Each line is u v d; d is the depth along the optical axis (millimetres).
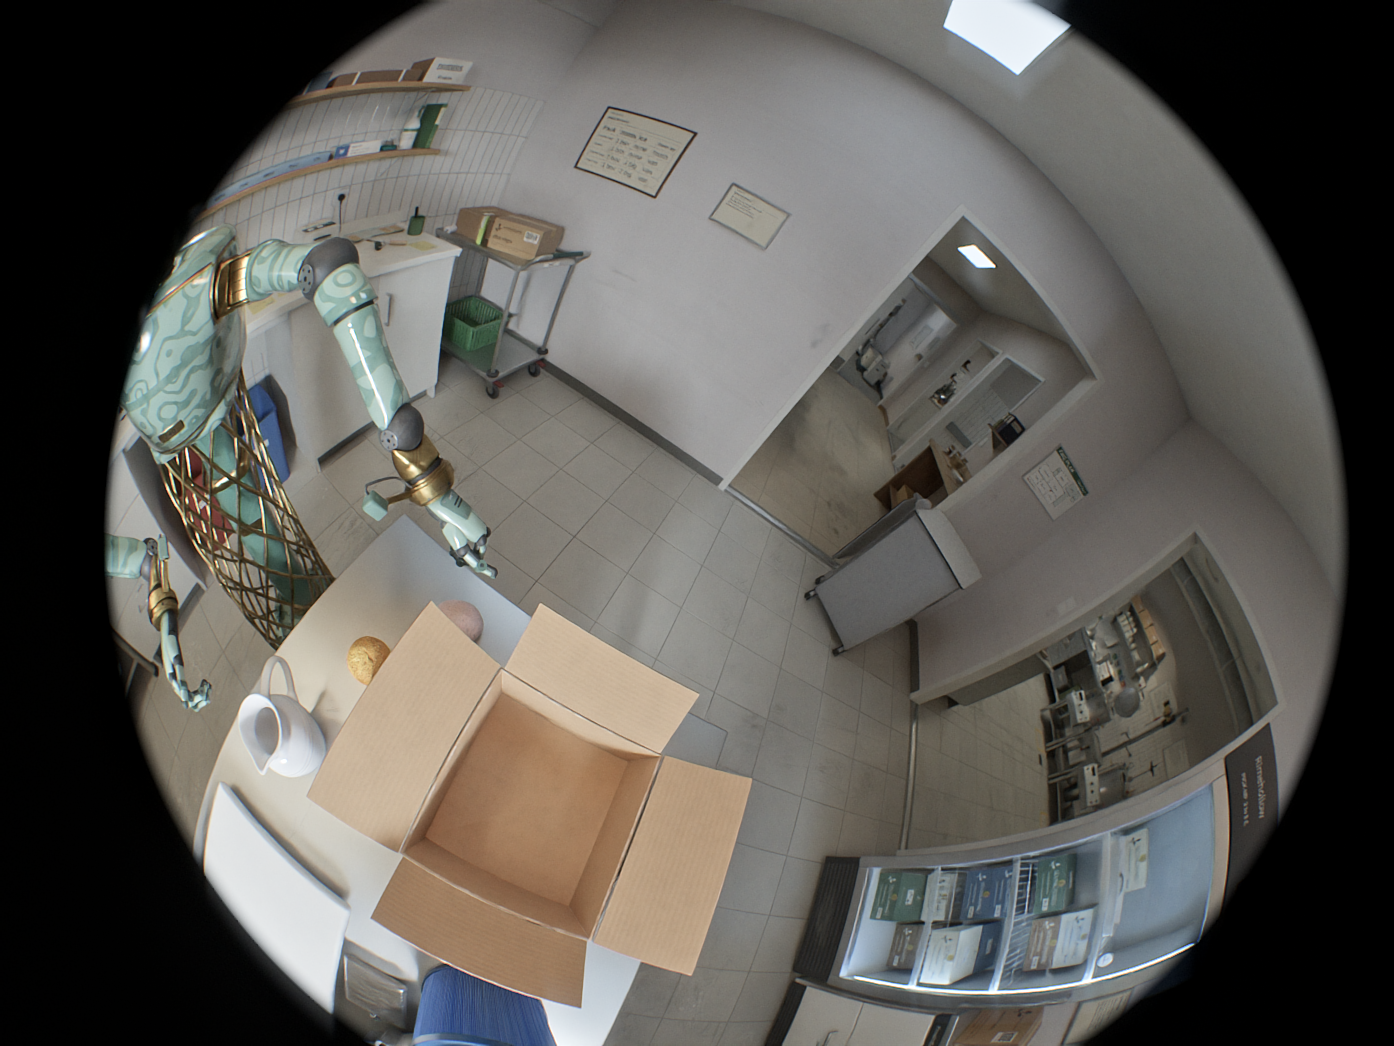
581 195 1379
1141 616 3117
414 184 802
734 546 2188
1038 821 2254
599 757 480
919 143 859
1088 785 2193
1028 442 1597
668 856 316
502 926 187
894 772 1814
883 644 2418
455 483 1445
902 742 1984
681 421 2189
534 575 1451
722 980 757
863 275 1394
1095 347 1120
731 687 1649
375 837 169
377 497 263
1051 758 3053
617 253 1595
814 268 1441
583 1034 156
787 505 2725
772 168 1149
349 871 167
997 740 2571
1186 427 986
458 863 261
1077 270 933
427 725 272
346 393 957
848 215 1222
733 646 1788
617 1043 389
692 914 264
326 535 954
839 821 1470
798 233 1346
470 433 1624
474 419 1681
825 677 1977
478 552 397
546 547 1552
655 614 1666
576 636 394
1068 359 2281
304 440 892
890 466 4589
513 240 1255
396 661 265
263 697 158
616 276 1686
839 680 2017
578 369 2129
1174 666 2328
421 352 1272
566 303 1847
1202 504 825
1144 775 1958
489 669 355
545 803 398
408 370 1262
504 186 1329
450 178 961
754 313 1668
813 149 1035
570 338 1998
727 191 1265
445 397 1638
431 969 132
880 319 5162
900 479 3498
